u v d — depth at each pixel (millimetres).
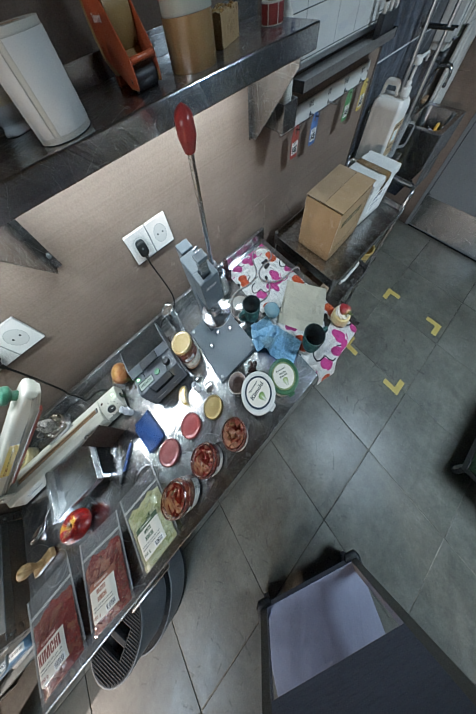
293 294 802
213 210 706
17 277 436
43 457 582
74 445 597
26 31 195
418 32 926
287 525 1202
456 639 959
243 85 356
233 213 780
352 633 872
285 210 1013
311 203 802
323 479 1279
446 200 1802
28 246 404
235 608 1079
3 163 251
